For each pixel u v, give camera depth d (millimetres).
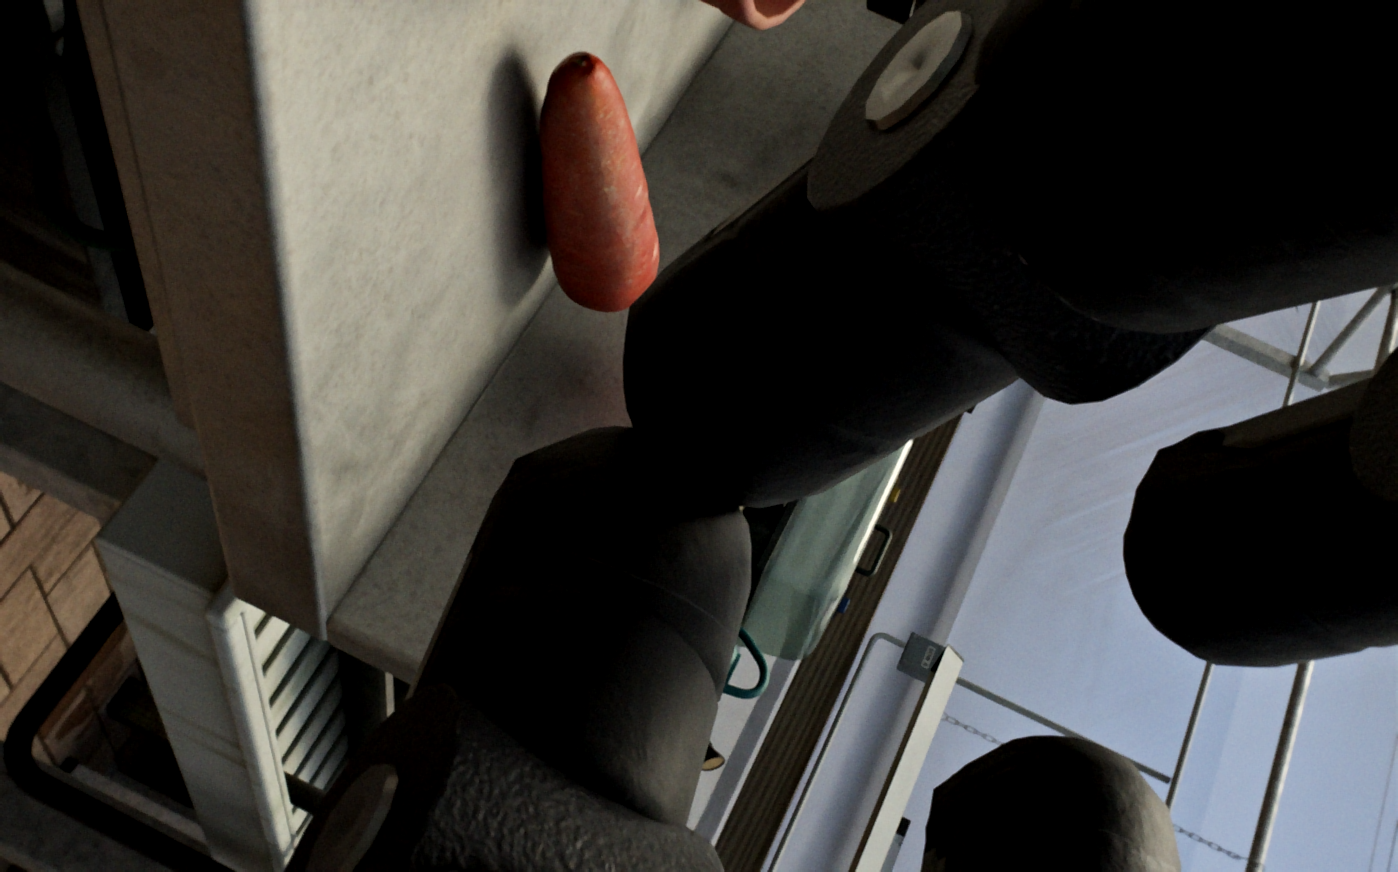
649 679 79
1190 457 105
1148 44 58
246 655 706
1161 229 61
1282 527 95
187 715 834
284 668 1000
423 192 439
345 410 460
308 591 523
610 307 583
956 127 67
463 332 538
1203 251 60
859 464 86
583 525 83
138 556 683
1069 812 98
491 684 77
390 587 551
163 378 536
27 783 937
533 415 597
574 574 82
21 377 543
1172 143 58
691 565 84
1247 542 97
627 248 544
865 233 73
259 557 518
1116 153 60
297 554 503
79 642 987
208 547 690
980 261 71
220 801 945
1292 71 53
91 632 991
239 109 331
